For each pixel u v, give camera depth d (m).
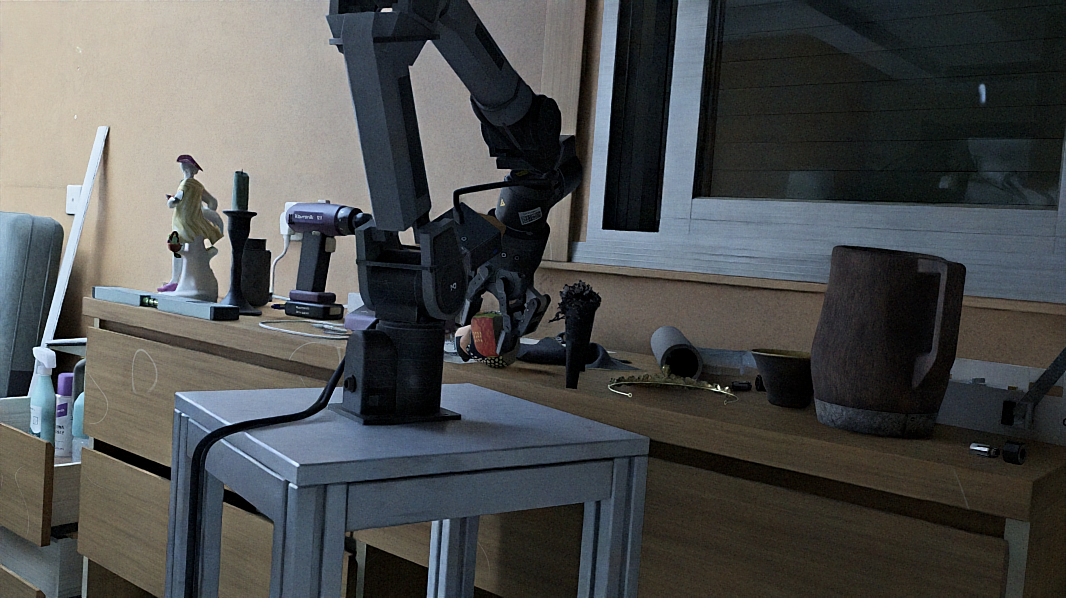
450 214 1.046
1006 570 0.784
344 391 0.881
